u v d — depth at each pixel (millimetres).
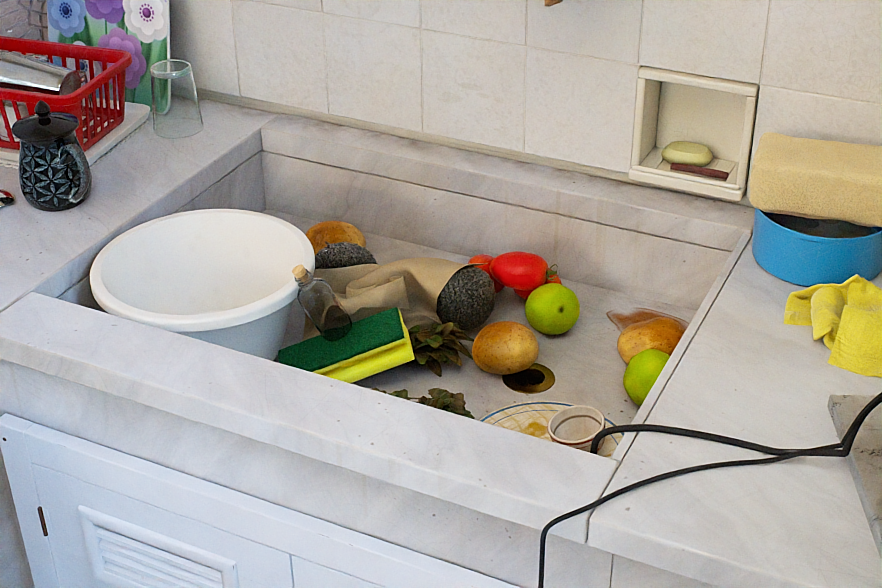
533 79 1674
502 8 1645
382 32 1743
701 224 1598
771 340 1372
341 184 1826
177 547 1467
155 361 1355
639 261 1665
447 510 1282
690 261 1631
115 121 1827
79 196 1621
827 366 1331
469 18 1673
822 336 1373
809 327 1392
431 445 1230
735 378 1315
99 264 1528
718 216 1600
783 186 1442
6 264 1528
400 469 1217
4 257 1543
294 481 1366
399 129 1817
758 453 1212
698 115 1658
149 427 1433
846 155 1452
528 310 1598
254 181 1865
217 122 1866
